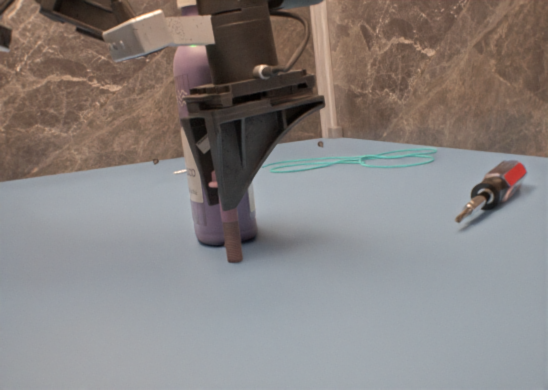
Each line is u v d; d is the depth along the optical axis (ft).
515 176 2.256
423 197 2.426
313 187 2.907
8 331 1.427
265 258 1.806
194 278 1.684
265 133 1.729
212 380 1.082
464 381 0.989
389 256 1.699
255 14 1.650
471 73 3.492
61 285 1.748
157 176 3.886
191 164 1.971
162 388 1.072
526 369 1.007
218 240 1.973
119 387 1.092
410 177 2.904
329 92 5.146
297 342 1.203
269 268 1.704
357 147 4.322
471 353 1.082
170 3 4.706
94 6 1.885
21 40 4.395
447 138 3.799
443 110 3.791
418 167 3.173
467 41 3.480
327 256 1.761
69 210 2.974
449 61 3.659
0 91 4.392
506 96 3.261
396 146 4.147
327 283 1.530
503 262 1.550
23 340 1.362
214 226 1.967
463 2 3.458
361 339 1.186
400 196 2.491
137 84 4.702
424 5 3.798
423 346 1.129
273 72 1.592
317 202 2.545
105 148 4.684
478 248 1.688
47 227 2.611
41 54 4.451
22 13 4.375
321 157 3.980
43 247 2.246
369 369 1.063
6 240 2.434
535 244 1.670
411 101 4.101
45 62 4.466
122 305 1.525
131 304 1.525
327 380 1.039
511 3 3.120
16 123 4.454
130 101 4.701
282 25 5.024
